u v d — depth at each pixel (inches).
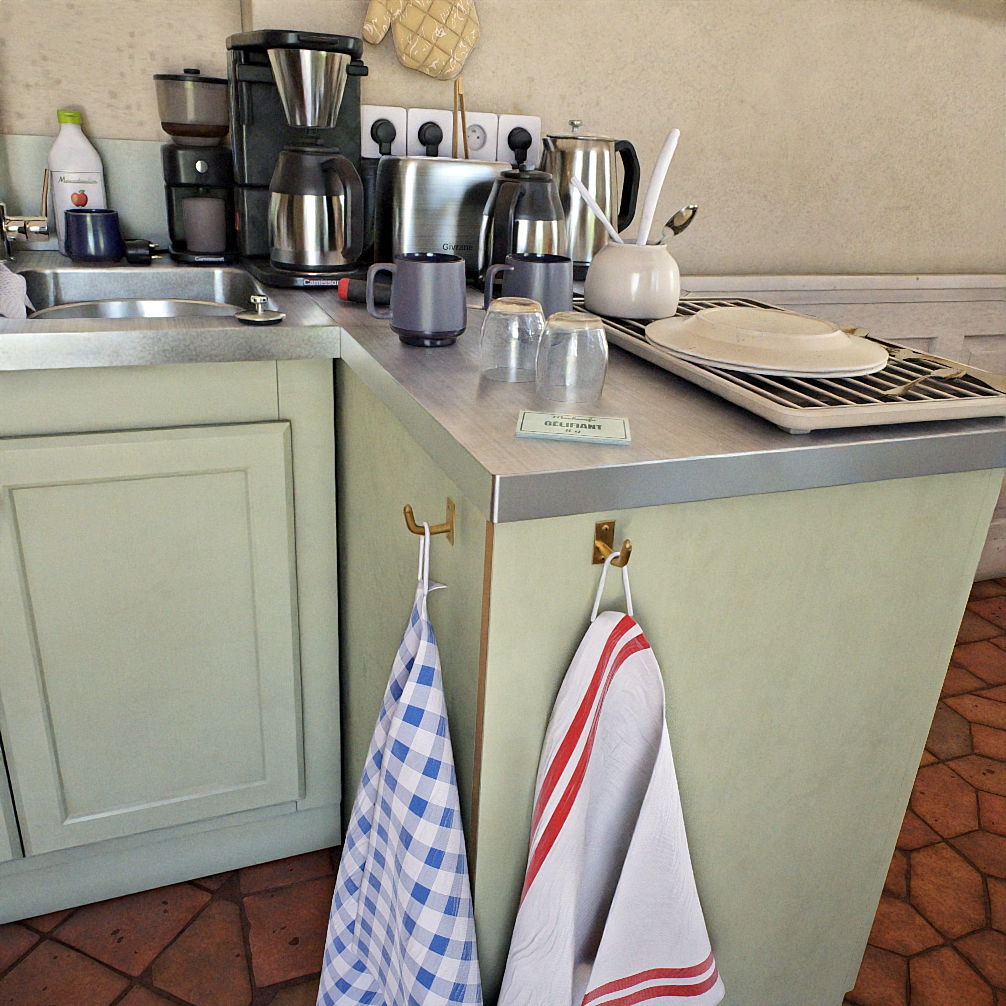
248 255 54.76
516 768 30.88
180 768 50.03
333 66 47.74
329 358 44.80
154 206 60.48
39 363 38.54
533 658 29.28
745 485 29.02
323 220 49.89
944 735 72.53
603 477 26.82
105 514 43.10
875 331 80.17
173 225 58.72
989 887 57.69
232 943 50.64
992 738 72.51
